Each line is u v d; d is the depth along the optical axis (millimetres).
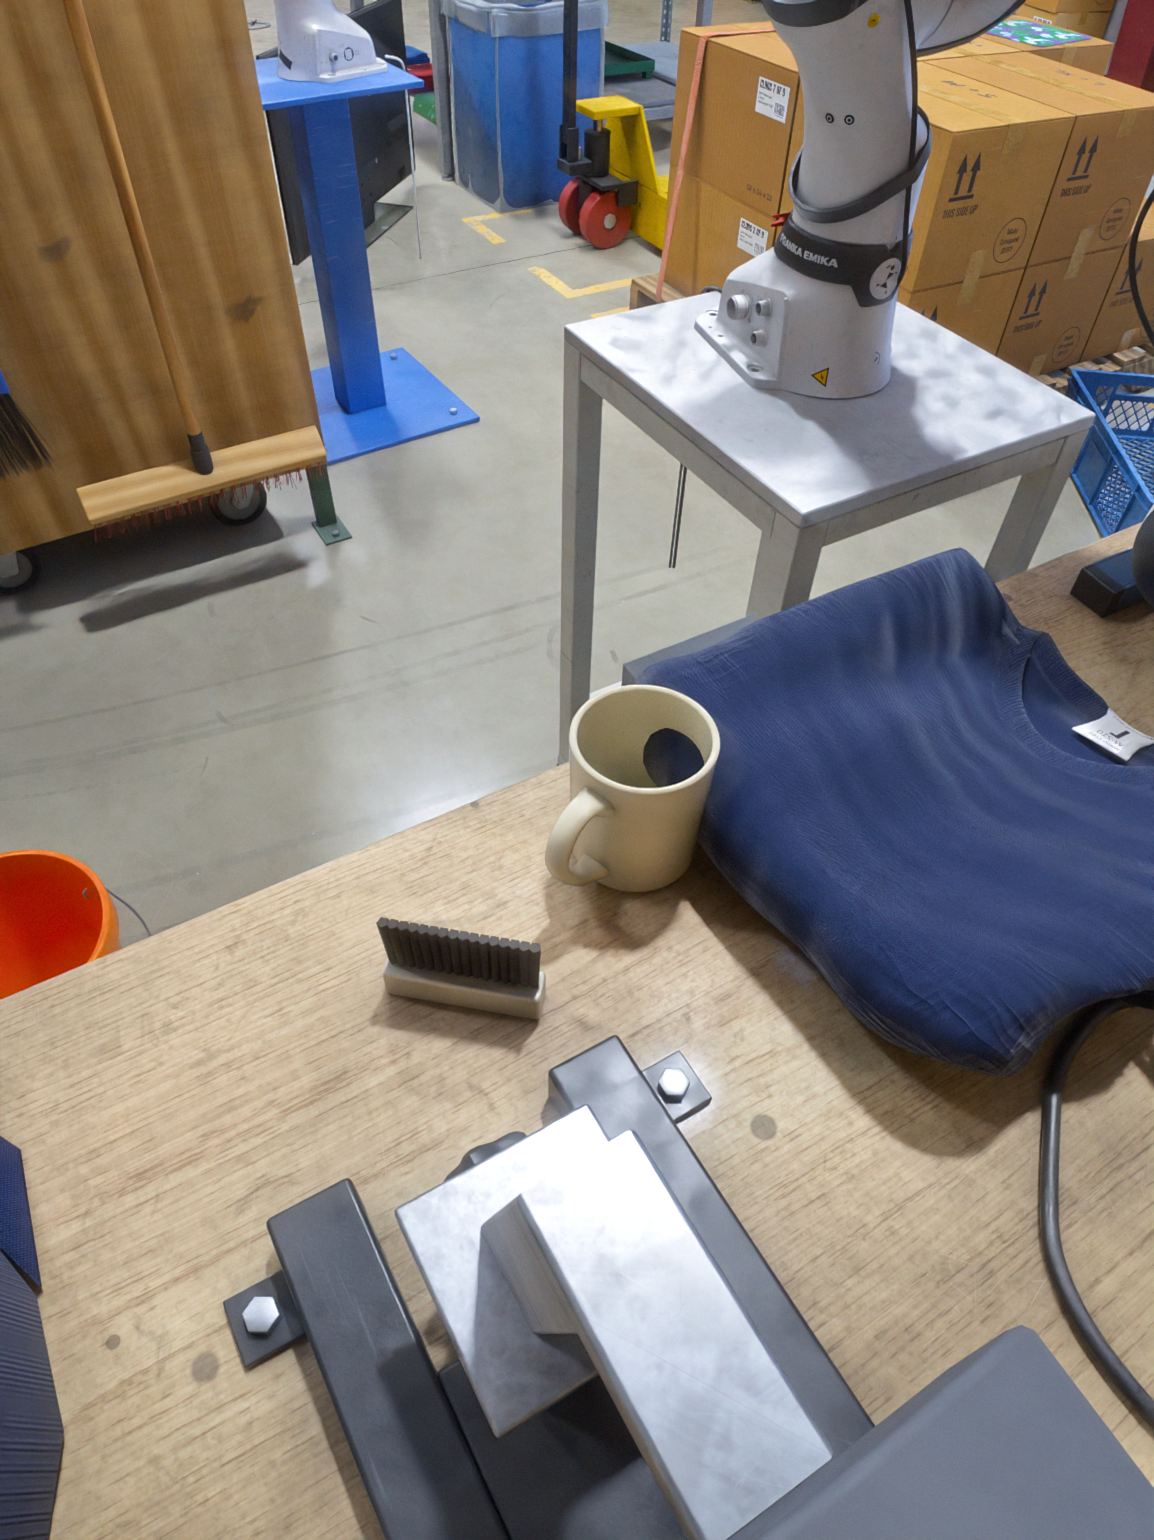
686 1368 190
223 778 1621
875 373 935
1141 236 2276
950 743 591
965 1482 157
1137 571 601
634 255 3152
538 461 2295
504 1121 468
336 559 2024
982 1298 419
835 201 820
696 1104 471
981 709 632
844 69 724
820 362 917
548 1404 296
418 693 1767
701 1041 498
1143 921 467
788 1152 461
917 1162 459
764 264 926
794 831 505
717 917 548
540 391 2521
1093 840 545
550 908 549
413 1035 496
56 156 1389
